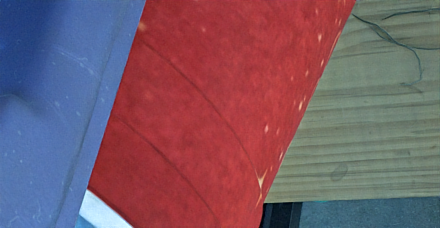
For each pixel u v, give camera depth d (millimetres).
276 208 940
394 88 308
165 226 128
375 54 299
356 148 333
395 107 314
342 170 343
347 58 302
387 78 305
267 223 924
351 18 290
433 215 1549
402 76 303
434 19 284
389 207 1555
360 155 335
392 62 300
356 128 325
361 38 295
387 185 344
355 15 288
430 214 1549
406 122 318
